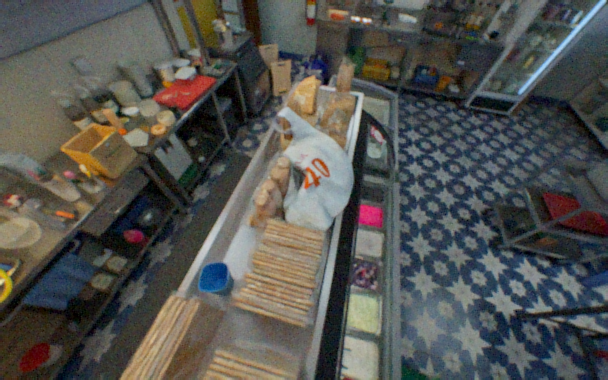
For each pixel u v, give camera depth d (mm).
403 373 1347
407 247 1869
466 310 1601
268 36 3667
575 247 1801
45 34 1184
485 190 2304
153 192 2047
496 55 2629
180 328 406
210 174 2215
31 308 1221
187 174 1953
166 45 1915
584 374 1416
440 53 3273
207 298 562
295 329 533
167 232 1822
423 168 2443
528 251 1913
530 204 1652
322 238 525
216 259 622
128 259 1465
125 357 1330
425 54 3329
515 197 2271
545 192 1745
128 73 1548
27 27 1116
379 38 3310
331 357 527
